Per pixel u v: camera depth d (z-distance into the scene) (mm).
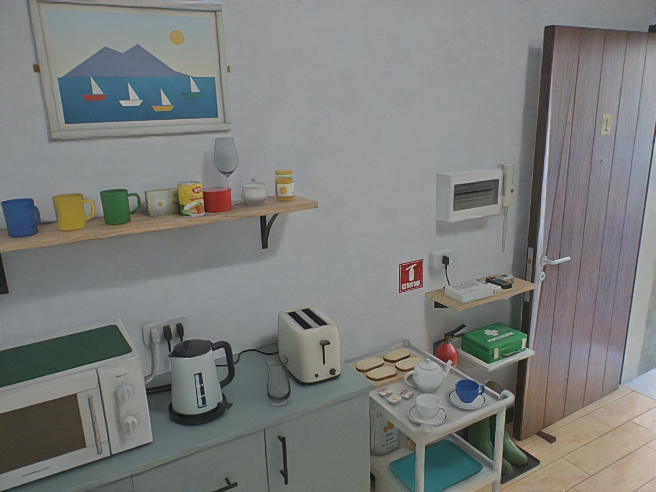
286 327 1807
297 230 2025
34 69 1478
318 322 1860
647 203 3041
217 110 1757
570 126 2453
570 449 2761
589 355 3010
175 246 1798
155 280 1790
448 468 2023
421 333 2491
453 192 2263
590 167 2614
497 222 2583
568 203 2578
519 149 2545
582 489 2478
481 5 2229
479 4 2223
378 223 2215
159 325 1824
